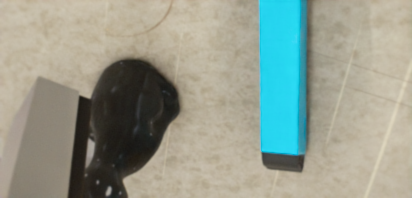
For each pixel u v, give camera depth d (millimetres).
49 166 95
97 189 434
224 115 518
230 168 543
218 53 492
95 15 493
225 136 528
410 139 501
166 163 552
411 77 475
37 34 510
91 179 440
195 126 528
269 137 470
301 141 488
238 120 519
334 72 483
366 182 528
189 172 553
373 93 486
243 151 533
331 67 482
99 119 479
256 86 500
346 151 516
